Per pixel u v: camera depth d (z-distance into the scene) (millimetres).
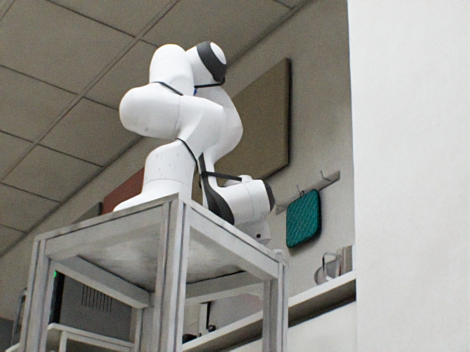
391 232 1810
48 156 4936
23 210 5586
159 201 1655
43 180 5201
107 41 3957
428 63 1871
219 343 2316
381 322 1749
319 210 3138
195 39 3924
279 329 1807
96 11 3768
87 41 3962
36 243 1833
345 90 3228
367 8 2135
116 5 3728
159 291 1557
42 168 5067
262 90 3682
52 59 4096
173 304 1535
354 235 2924
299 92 3497
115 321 3669
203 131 1989
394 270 1765
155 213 1651
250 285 1898
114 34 3908
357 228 1910
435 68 1846
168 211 1631
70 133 4701
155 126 1982
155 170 1914
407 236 1763
